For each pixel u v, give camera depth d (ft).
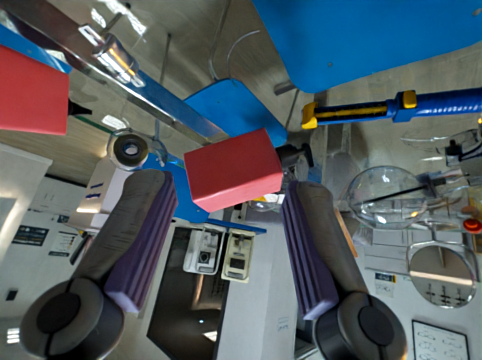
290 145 0.993
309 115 0.752
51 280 16.809
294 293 8.615
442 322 8.473
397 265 8.844
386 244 9.335
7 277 15.083
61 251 17.401
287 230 0.215
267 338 7.026
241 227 6.265
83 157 10.338
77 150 9.462
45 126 0.793
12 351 11.750
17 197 10.737
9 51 0.639
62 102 0.845
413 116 0.649
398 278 9.806
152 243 0.176
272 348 7.192
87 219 6.864
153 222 0.174
